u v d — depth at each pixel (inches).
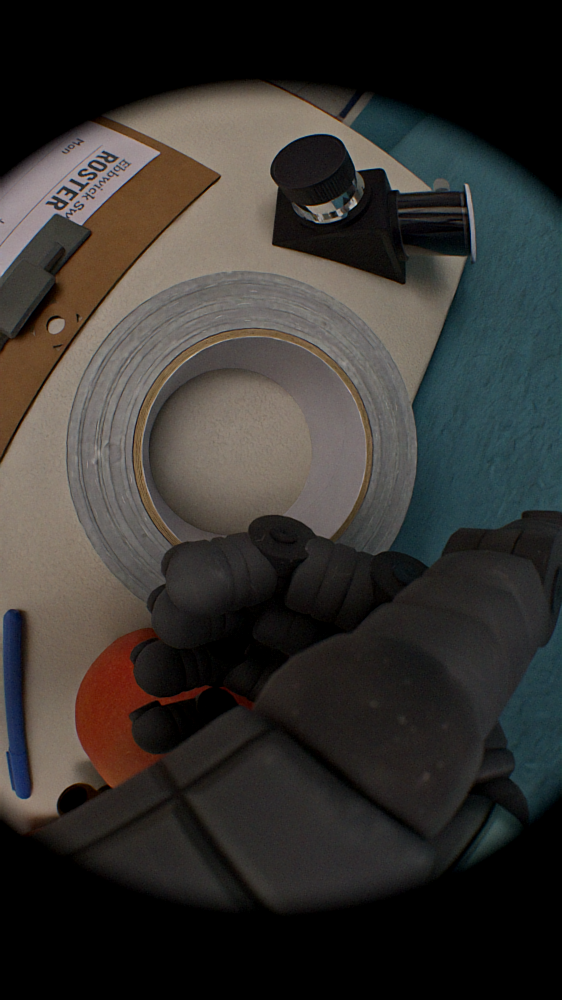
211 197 5.59
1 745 5.66
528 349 5.17
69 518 5.75
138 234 5.25
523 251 5.91
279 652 3.51
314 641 3.05
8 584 5.51
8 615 5.29
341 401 5.19
